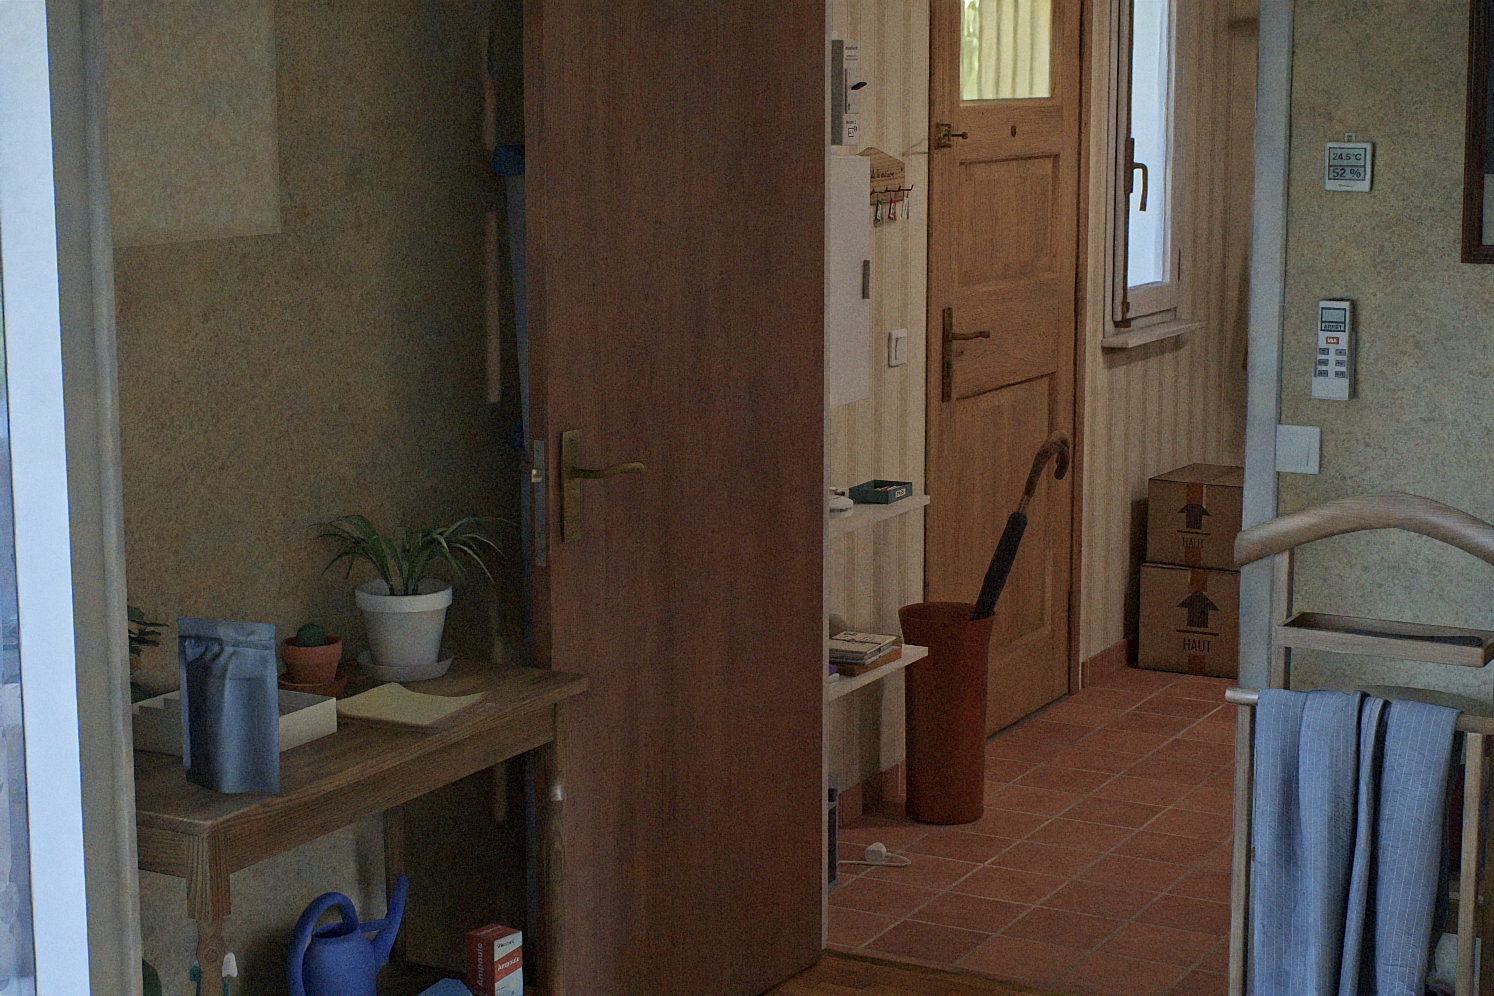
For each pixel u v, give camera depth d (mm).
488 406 4446
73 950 2697
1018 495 6590
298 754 3556
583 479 4120
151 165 3660
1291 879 3739
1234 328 7872
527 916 4576
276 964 4053
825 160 4730
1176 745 6468
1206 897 5293
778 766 4705
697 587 4426
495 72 4386
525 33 3950
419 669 3969
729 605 4517
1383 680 4310
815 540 4745
